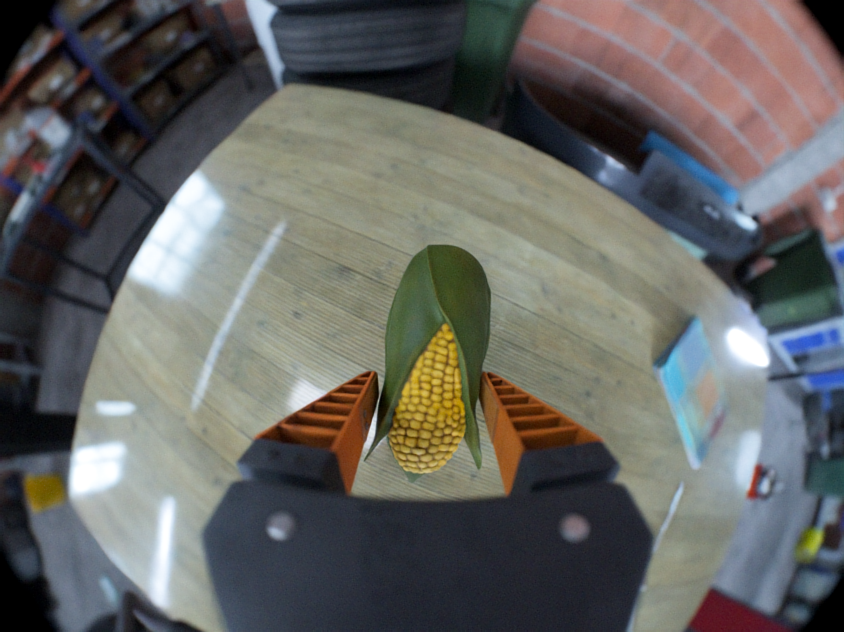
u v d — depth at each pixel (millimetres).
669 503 267
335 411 99
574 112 1370
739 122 681
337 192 353
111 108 735
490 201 367
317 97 416
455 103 1167
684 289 367
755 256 1303
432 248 155
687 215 744
